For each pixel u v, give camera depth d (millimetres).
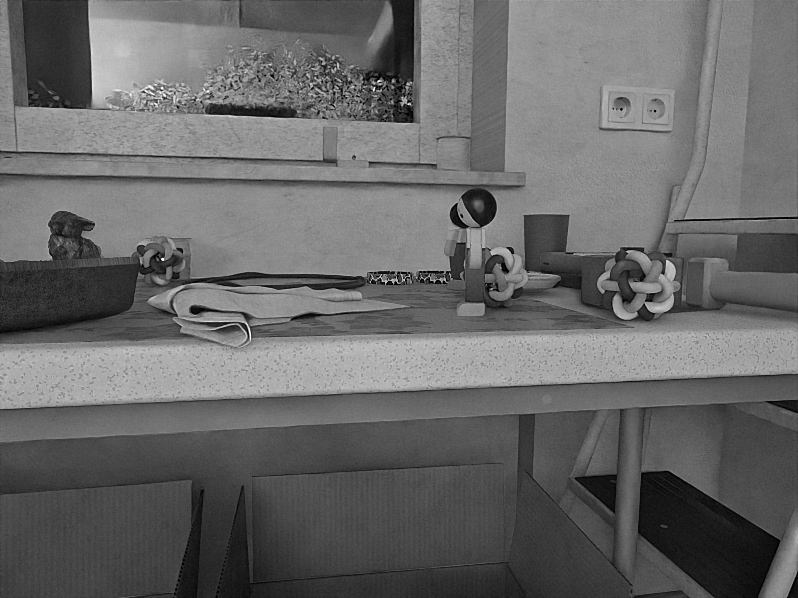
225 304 488
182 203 998
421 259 1088
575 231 1139
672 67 1139
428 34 1221
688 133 1161
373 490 910
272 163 1211
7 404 385
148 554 855
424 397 459
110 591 842
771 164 1121
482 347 443
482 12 1204
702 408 1237
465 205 530
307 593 897
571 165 1122
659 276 511
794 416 683
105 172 943
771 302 552
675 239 1047
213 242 1015
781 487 1109
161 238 802
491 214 532
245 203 1018
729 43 1155
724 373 486
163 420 424
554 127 1107
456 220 776
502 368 447
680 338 474
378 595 915
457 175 1052
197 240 1010
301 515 894
